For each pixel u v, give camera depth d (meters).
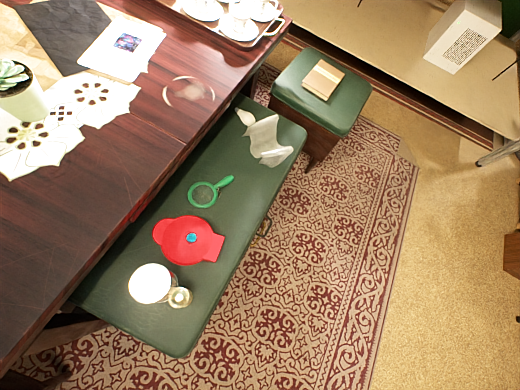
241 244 0.648
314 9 1.480
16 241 0.390
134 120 0.518
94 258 0.416
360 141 1.456
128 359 0.830
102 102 0.517
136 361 0.833
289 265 1.075
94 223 0.425
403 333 1.075
